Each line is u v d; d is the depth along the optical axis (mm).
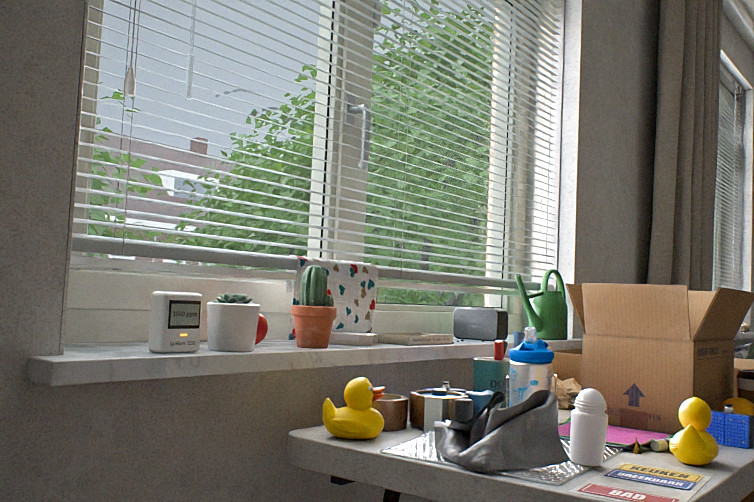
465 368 1684
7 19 864
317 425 1287
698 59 2767
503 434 925
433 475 931
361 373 1384
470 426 988
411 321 1801
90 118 1112
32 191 886
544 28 2300
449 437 969
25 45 880
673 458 1045
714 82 2946
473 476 895
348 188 1457
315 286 1240
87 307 1107
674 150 2604
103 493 960
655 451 1087
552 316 1973
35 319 889
